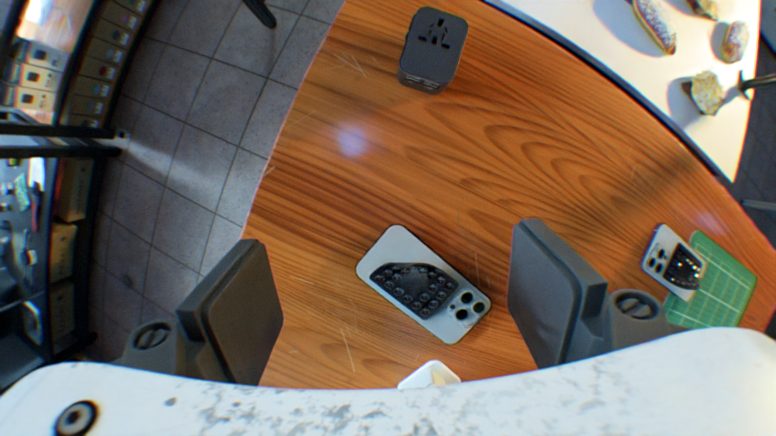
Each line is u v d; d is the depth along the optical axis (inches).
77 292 45.81
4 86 19.57
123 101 45.30
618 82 19.12
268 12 40.24
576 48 18.31
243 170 48.23
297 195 13.19
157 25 43.41
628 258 14.09
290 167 13.01
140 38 37.84
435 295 13.50
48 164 31.35
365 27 12.21
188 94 45.91
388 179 13.20
